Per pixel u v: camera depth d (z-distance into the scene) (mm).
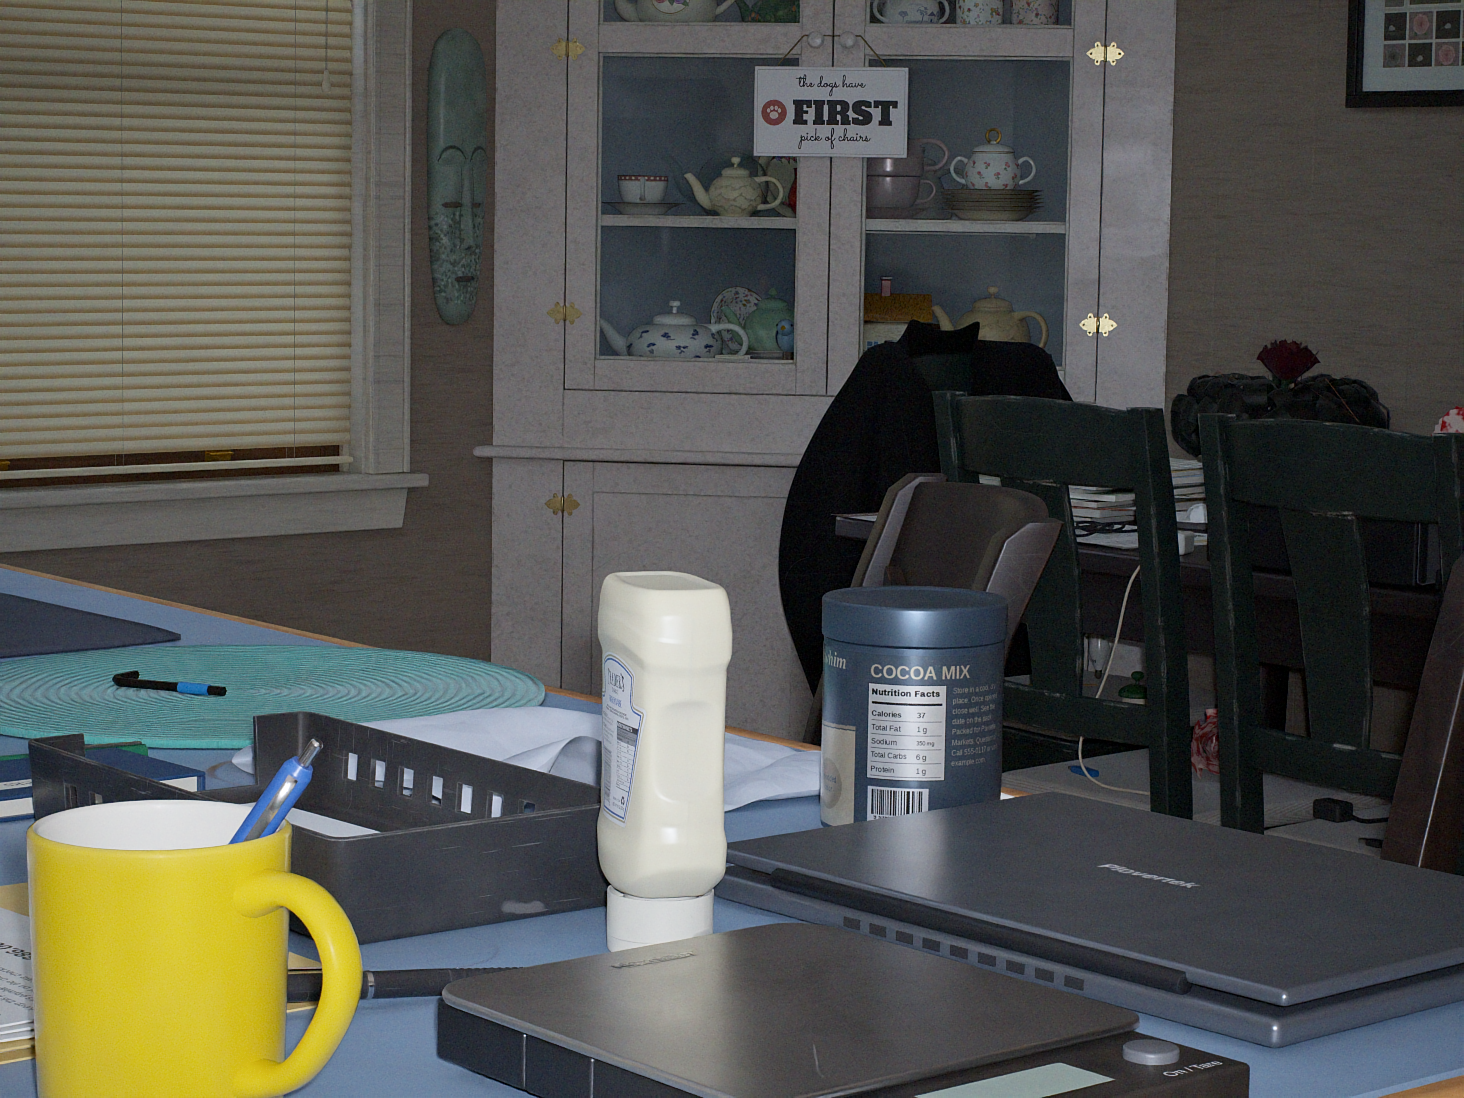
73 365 4903
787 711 5369
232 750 1638
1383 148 4816
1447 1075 1059
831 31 5225
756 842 1312
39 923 945
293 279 5133
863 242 5266
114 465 5005
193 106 4984
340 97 5154
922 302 5511
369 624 5272
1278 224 4991
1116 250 5189
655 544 5374
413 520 5308
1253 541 3850
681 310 5614
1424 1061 1071
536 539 5398
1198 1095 959
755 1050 962
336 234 5175
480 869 1241
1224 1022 1091
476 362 5358
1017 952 1169
